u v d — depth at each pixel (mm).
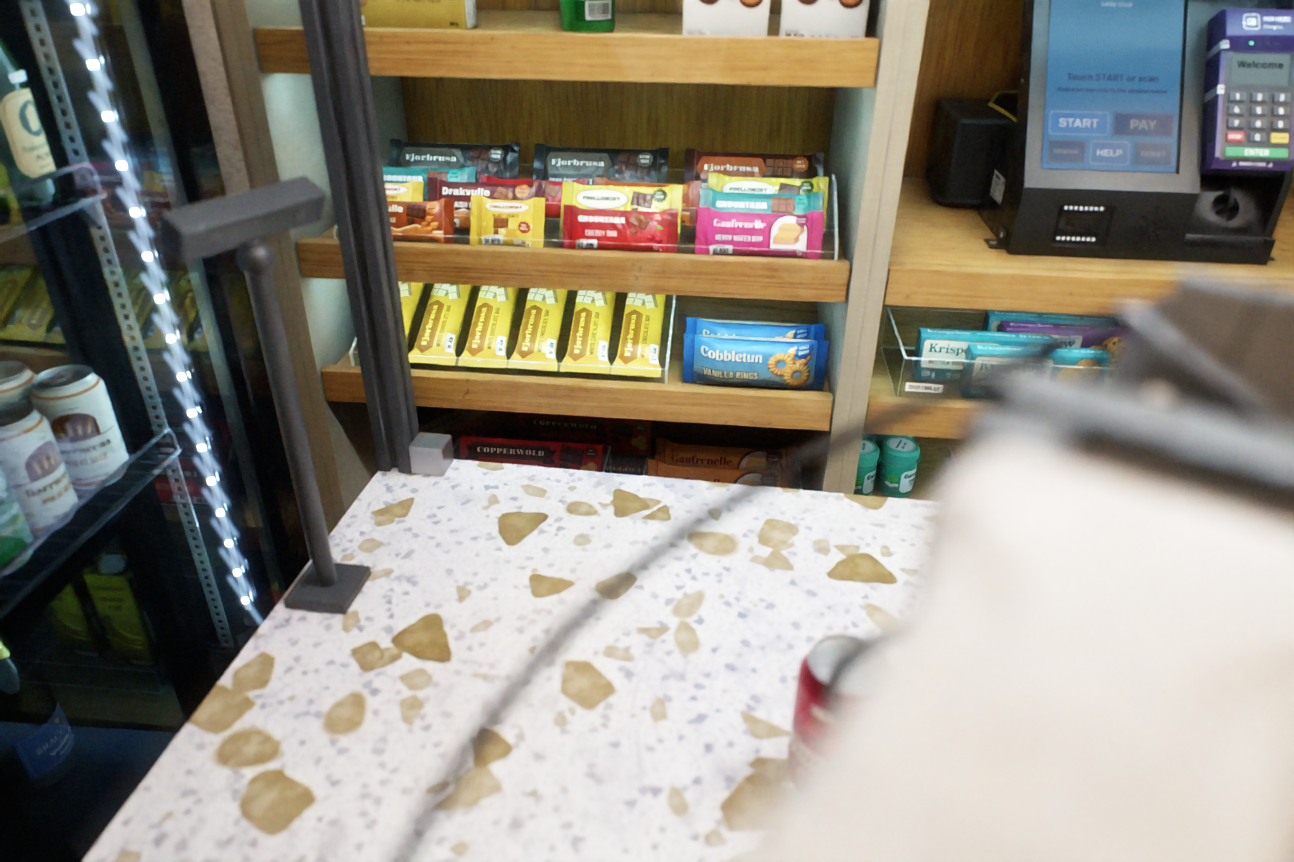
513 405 1076
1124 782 88
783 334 1075
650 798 642
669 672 750
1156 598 116
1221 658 106
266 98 925
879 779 90
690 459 1246
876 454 1276
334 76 811
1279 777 93
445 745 682
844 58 843
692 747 682
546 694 728
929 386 1030
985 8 1155
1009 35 1167
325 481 1162
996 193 1038
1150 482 156
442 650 771
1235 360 219
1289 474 145
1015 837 82
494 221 999
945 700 100
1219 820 87
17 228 761
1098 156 935
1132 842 82
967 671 105
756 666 757
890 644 114
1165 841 84
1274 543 130
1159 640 109
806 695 592
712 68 861
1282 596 118
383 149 1237
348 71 798
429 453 998
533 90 1270
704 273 965
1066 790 87
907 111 856
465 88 1279
